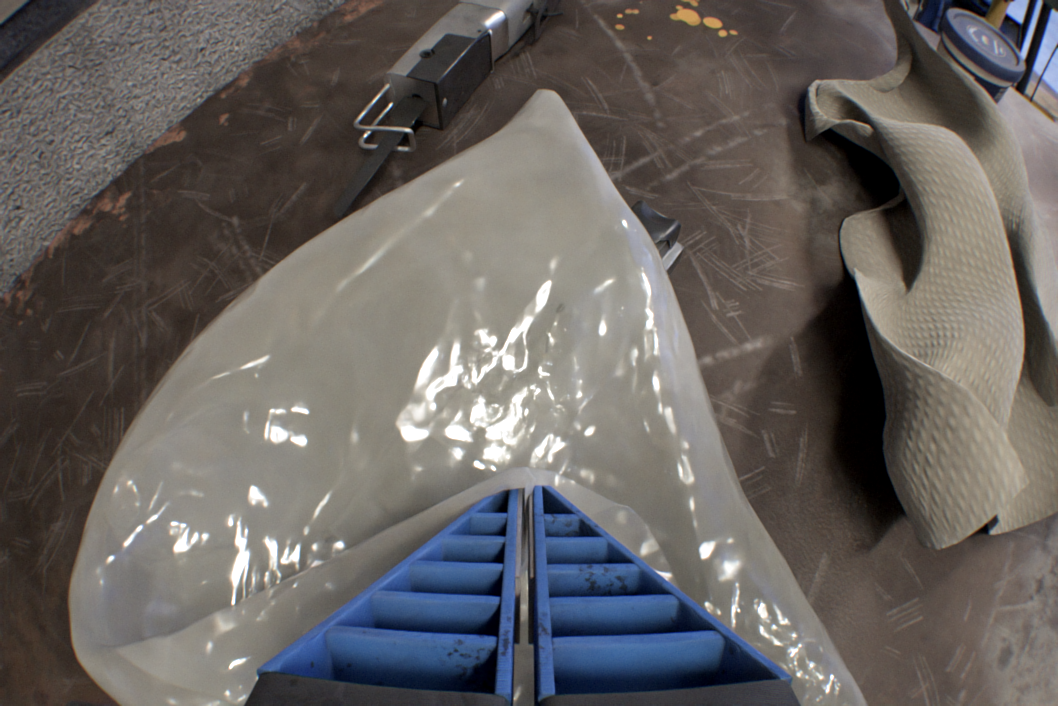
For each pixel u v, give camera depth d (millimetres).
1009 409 233
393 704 72
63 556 249
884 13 456
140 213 343
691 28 418
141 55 321
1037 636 232
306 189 346
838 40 426
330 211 338
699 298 315
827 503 269
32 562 246
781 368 299
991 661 229
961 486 203
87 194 348
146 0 296
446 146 359
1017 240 283
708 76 393
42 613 235
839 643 241
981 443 198
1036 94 1587
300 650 83
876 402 291
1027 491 259
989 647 233
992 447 196
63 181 324
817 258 328
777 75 398
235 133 370
